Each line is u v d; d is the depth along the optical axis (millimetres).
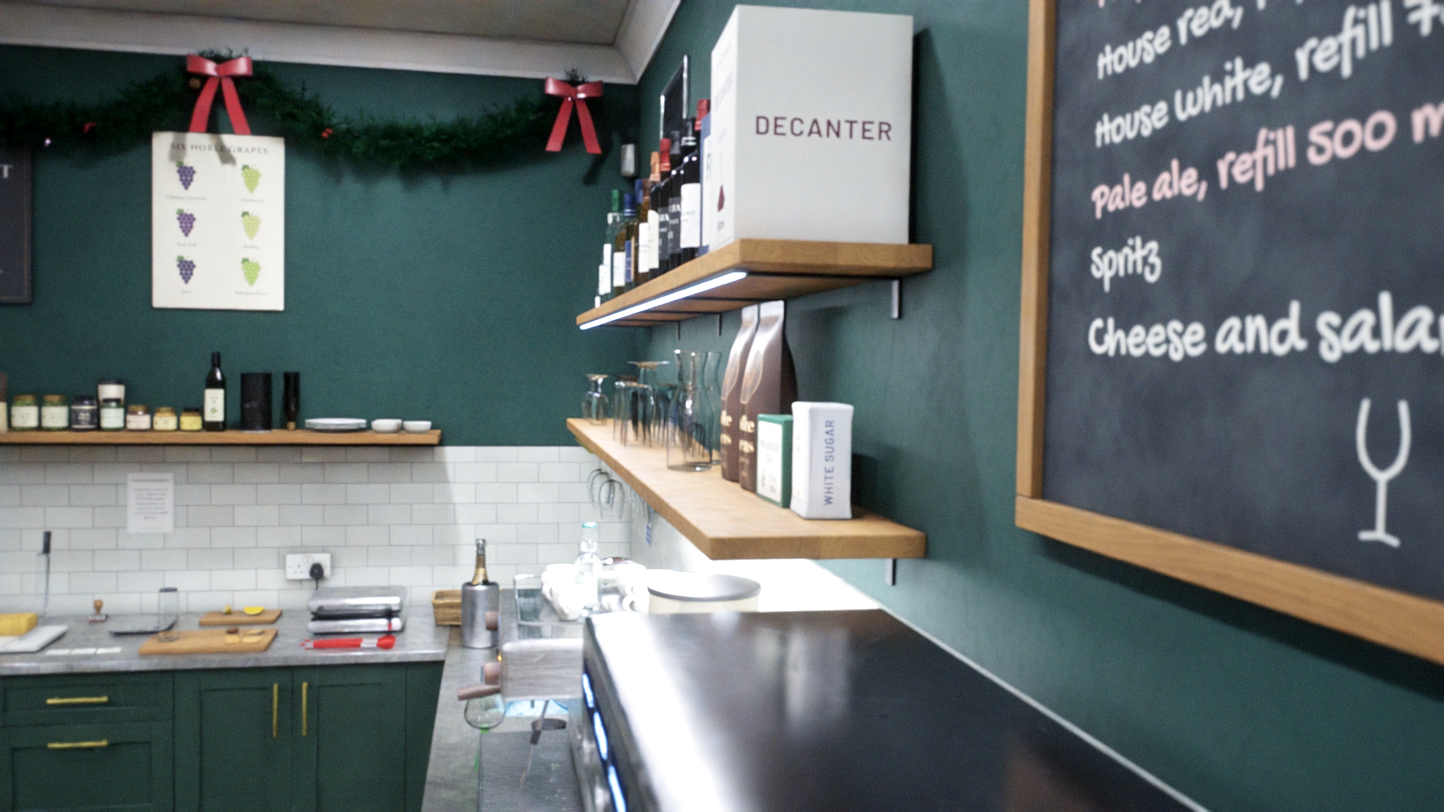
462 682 3190
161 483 3948
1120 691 965
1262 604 755
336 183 4033
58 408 3717
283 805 3486
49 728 3349
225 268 3960
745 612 1213
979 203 1254
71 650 3458
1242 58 799
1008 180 1184
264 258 3984
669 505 1645
